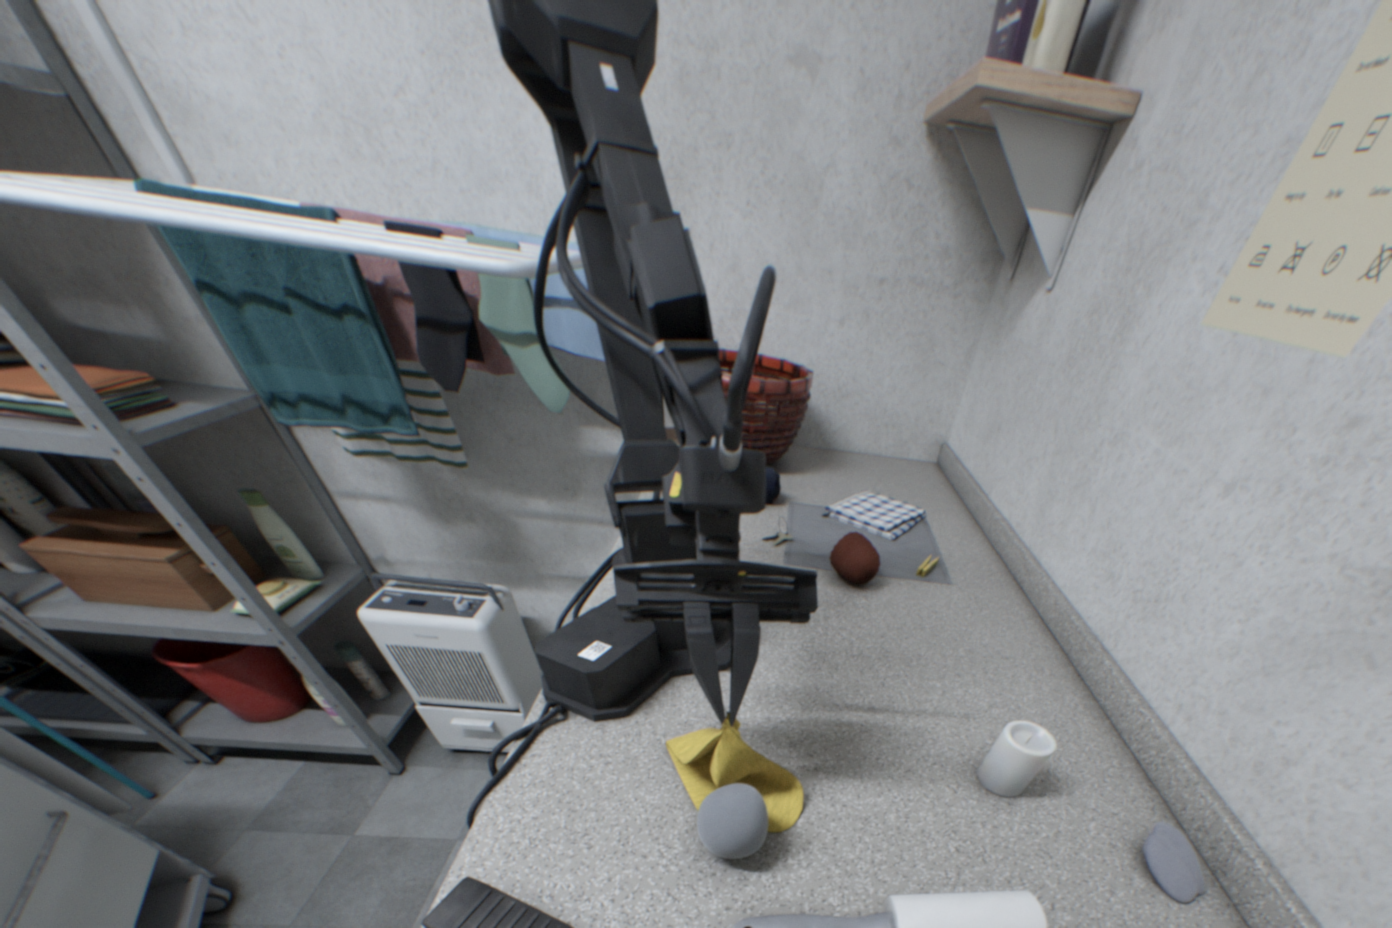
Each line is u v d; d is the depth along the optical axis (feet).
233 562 3.296
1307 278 1.291
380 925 3.987
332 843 4.412
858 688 1.821
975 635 2.170
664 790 1.403
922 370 3.434
